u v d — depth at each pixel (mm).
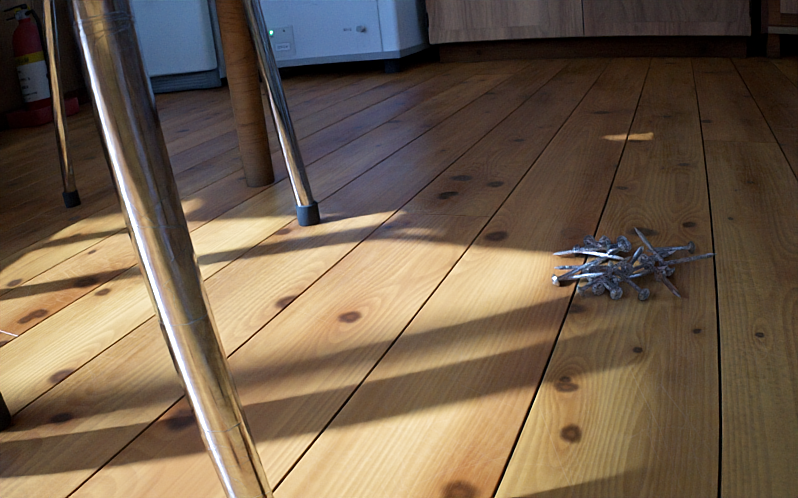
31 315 549
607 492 289
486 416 359
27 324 531
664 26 1594
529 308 470
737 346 385
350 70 2010
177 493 320
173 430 374
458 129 1048
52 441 368
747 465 286
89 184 1005
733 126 904
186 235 205
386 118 1201
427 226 651
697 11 1543
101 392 419
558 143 901
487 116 1122
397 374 410
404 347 440
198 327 214
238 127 832
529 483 304
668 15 1578
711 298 447
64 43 2135
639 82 1315
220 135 1244
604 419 341
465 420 358
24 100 1901
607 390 365
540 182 744
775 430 305
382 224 675
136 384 426
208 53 1944
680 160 769
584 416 346
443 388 390
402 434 352
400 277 546
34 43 1844
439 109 1228
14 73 1953
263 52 631
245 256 629
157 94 2122
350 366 425
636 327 426
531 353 414
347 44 1816
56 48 789
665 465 299
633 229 584
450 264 559
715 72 1377
